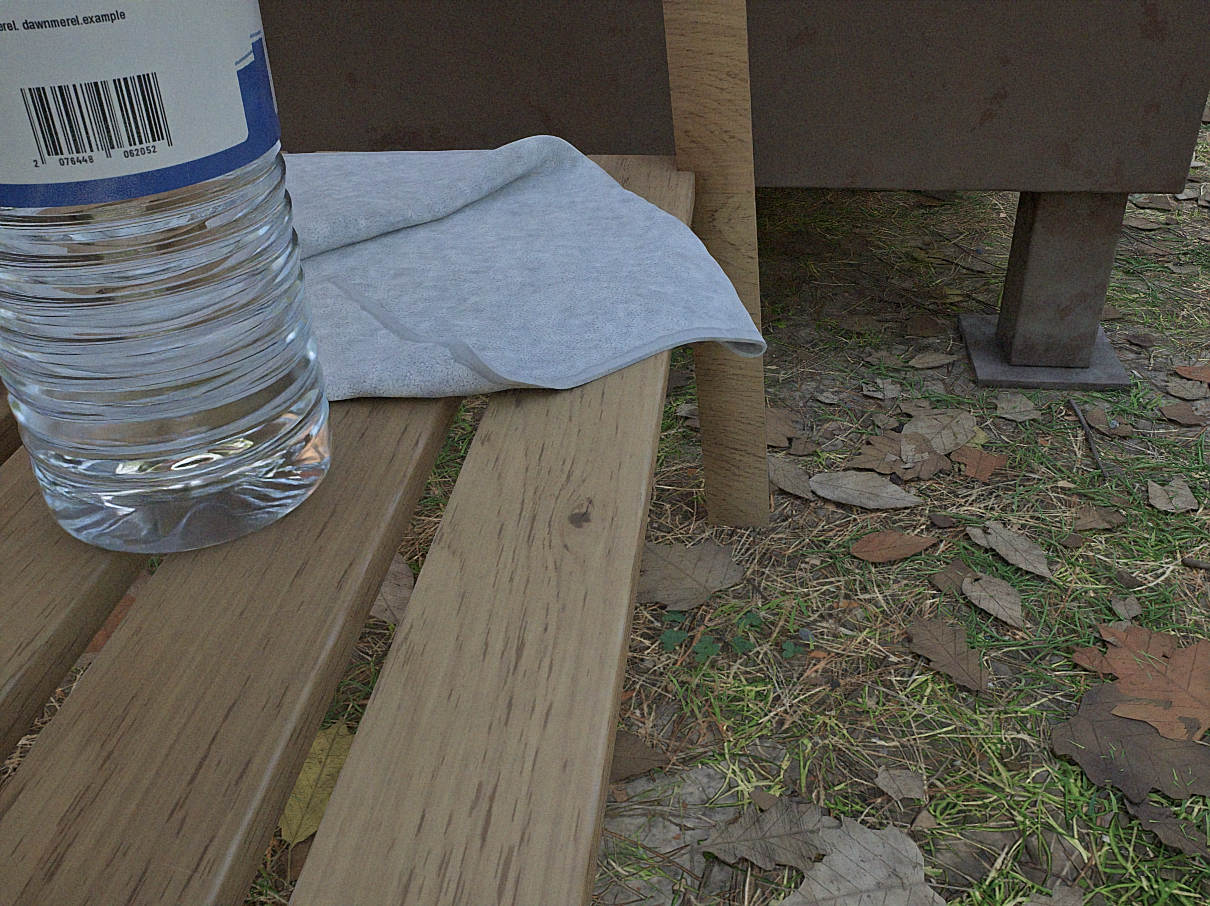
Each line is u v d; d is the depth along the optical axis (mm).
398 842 246
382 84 801
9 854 246
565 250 501
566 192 561
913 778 552
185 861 244
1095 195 801
